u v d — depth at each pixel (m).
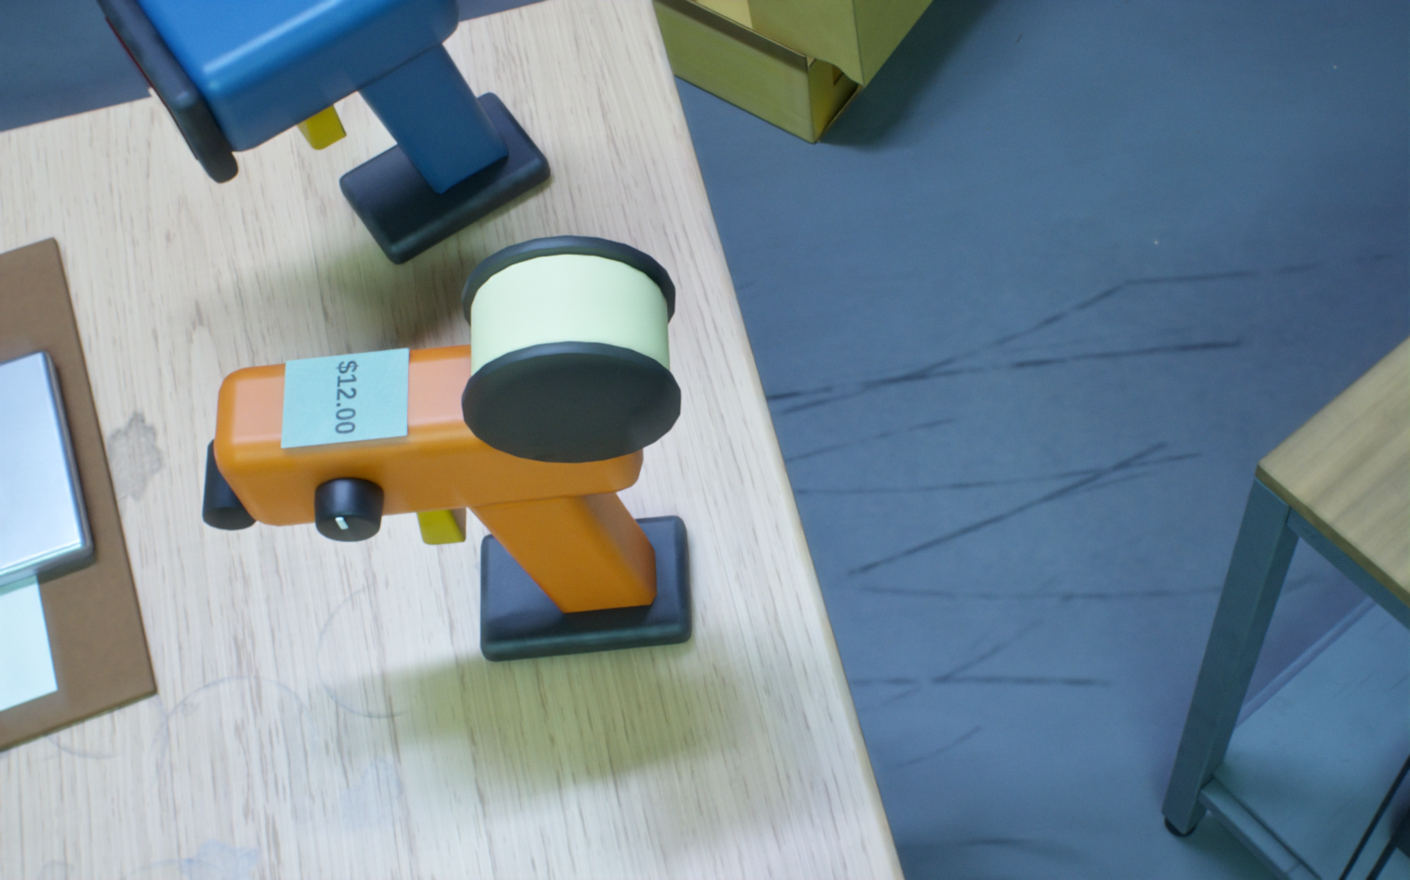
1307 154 1.915
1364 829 1.449
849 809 0.717
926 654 1.706
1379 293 1.834
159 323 0.852
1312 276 1.849
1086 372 1.824
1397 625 1.520
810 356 1.863
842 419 1.826
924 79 2.007
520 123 0.885
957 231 1.914
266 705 0.761
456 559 0.783
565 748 0.740
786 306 1.892
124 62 2.122
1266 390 1.797
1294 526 1.094
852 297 1.890
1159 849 1.607
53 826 0.746
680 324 0.825
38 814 0.749
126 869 0.735
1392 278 1.840
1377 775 1.467
